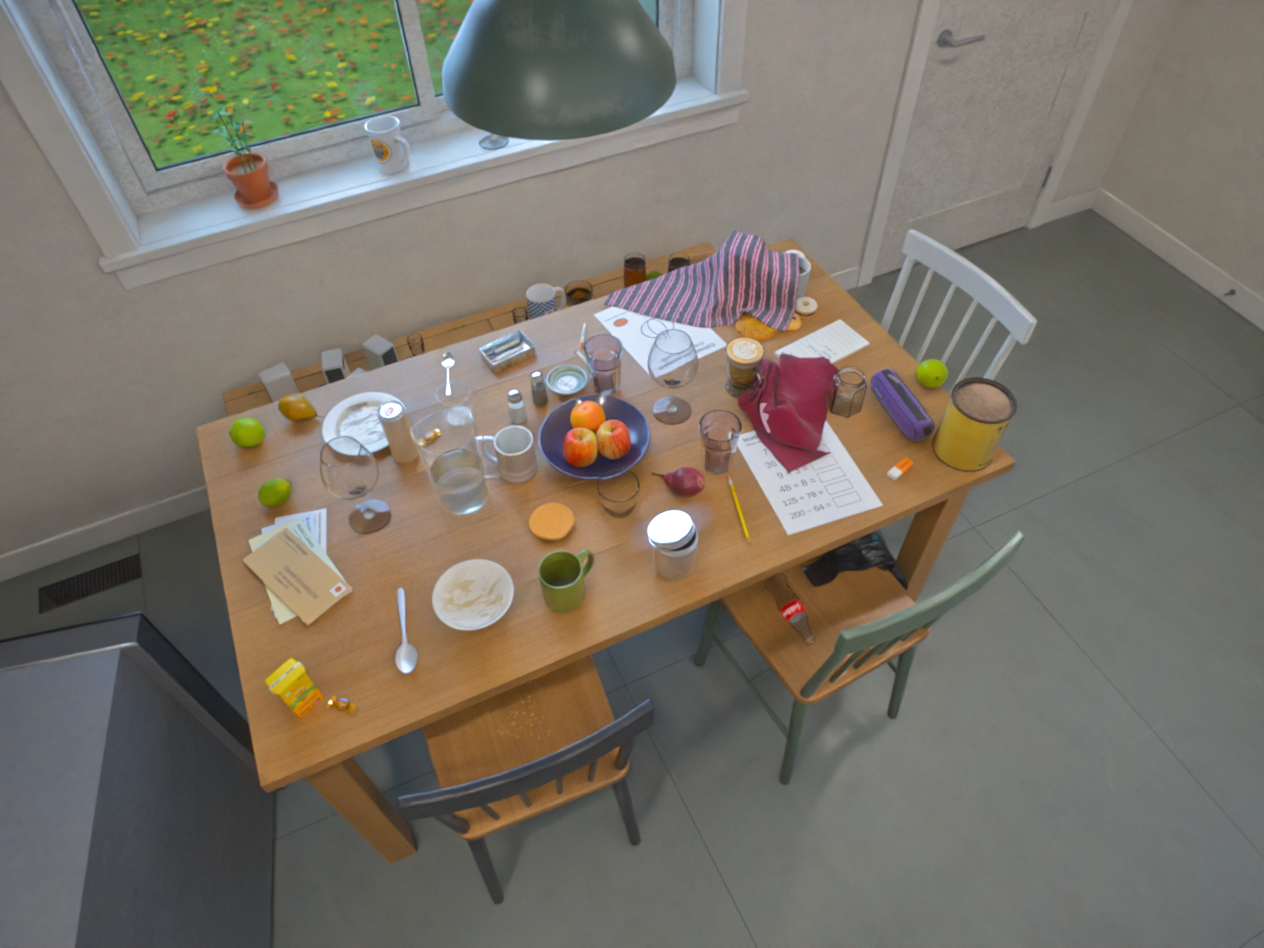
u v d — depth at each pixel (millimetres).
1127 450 2745
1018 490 2650
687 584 1592
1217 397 2890
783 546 1642
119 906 1299
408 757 2147
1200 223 3195
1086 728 2152
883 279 3336
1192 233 3240
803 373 1923
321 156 2177
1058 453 2744
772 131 2587
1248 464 2696
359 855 1996
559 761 1268
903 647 1820
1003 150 3130
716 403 1892
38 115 1697
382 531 1686
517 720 1734
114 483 2455
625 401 1833
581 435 1745
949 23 2579
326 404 1918
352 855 1996
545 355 2005
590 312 2101
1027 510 2600
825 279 2165
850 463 1771
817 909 1899
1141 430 2800
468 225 2360
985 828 2002
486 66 1072
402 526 1693
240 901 1744
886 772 2095
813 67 2480
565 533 1648
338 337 2438
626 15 1077
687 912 1902
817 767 2108
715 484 1744
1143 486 2649
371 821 1751
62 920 1188
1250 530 2531
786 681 1777
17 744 1359
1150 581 2427
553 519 1672
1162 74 3122
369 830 1780
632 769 2116
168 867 1478
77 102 1844
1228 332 3102
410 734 2186
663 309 2095
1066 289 3276
